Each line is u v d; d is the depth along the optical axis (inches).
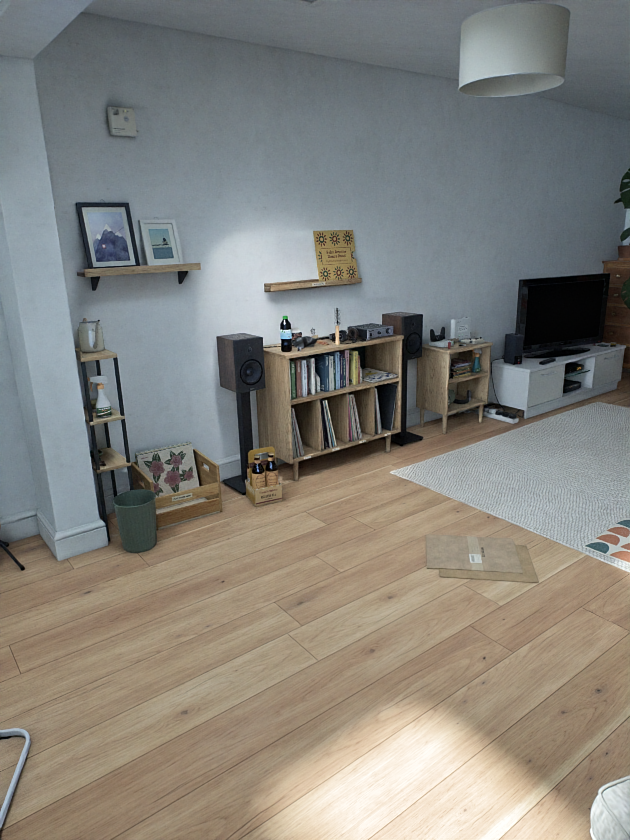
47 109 106.60
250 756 68.59
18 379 110.72
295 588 100.65
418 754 68.25
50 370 103.57
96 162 113.31
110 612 95.57
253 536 118.26
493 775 65.39
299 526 121.77
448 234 173.79
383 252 160.56
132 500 116.95
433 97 159.15
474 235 180.50
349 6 100.90
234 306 137.42
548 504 127.74
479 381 181.53
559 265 210.04
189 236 127.38
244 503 132.81
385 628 89.95
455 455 156.70
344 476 145.91
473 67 85.90
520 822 60.16
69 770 67.42
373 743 69.88
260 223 136.75
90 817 61.89
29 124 93.72
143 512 110.99
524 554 108.83
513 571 103.28
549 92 177.68
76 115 109.56
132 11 105.50
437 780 64.98
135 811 62.40
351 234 152.35
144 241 120.07
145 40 113.76
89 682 80.66
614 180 218.94
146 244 120.28
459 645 85.86
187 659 84.52
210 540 117.17
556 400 192.81
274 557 110.42
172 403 133.49
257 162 133.00
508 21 81.45
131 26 111.78
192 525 123.41
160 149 119.84
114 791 64.72
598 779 64.58
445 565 105.67
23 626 92.70
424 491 136.39
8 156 92.98
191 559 110.51
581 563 105.75
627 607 93.32
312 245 146.52
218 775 66.29
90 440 124.27
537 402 186.36
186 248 127.57
